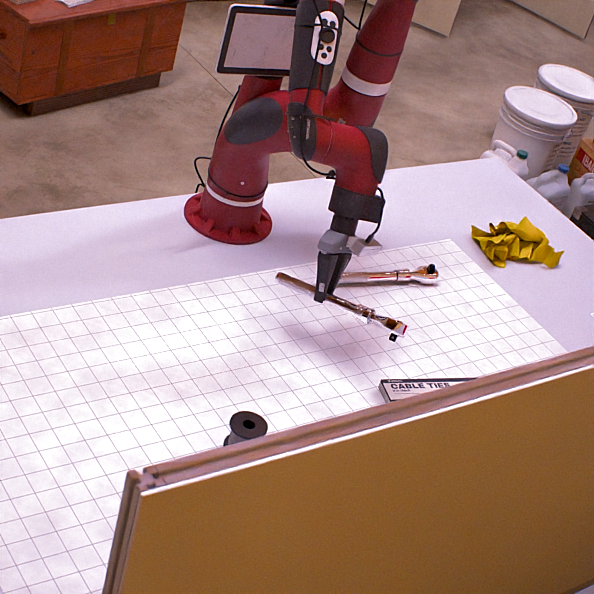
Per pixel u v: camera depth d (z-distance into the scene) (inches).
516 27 248.40
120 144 166.91
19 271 92.43
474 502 60.53
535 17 257.24
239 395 86.97
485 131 200.75
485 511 62.07
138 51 174.31
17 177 153.56
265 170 101.64
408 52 221.03
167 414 83.36
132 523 45.10
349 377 91.90
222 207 102.43
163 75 187.95
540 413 58.10
